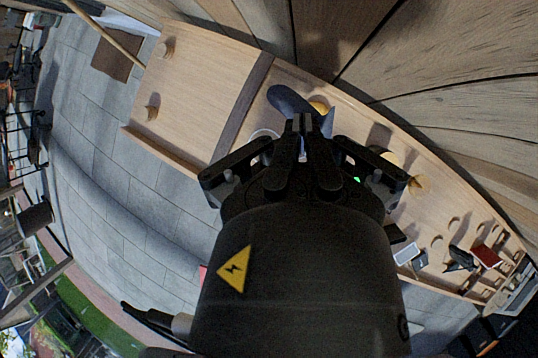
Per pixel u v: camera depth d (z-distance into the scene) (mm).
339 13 216
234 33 538
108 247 1755
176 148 578
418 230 581
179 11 471
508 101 136
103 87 1288
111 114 1348
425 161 525
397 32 186
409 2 128
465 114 248
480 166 390
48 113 1412
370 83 414
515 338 893
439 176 531
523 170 210
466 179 626
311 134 140
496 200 521
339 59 381
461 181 490
